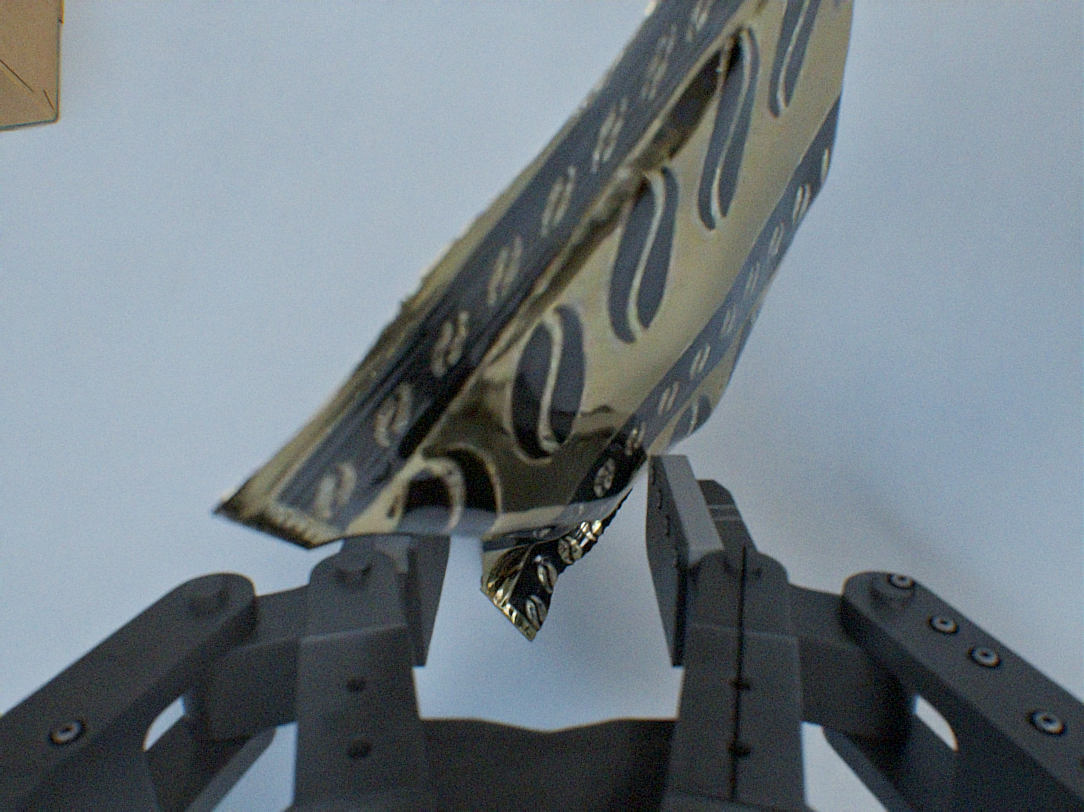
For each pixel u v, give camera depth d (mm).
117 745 86
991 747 84
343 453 76
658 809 75
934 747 106
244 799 222
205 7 279
